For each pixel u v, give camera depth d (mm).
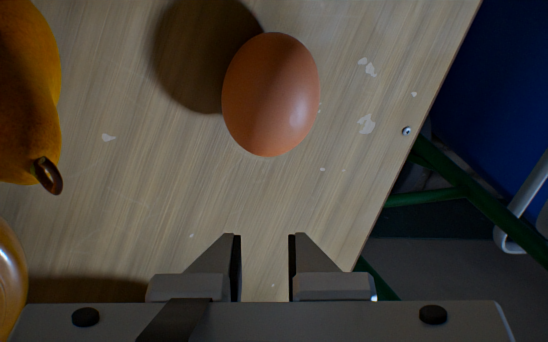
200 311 194
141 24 390
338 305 211
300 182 484
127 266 461
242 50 400
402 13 452
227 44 415
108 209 436
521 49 1395
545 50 1357
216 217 470
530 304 1512
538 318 1480
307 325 203
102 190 428
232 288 241
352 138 483
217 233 476
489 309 208
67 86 390
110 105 405
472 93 1471
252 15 413
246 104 395
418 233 1587
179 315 190
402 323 203
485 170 1440
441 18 466
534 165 1361
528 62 1382
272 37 397
